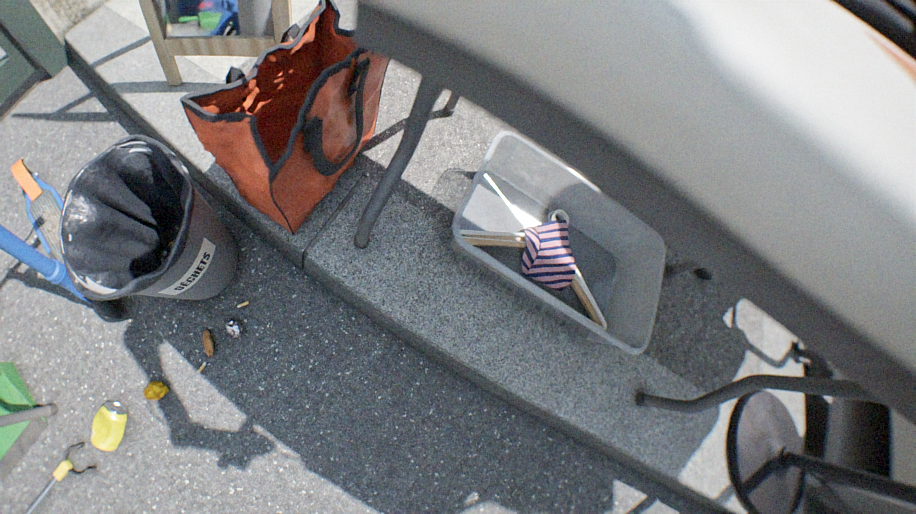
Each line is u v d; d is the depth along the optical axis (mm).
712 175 56
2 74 848
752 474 291
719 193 57
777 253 50
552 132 134
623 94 64
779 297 83
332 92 427
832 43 55
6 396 492
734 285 101
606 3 53
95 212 469
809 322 75
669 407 357
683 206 103
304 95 702
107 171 495
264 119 651
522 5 68
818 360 185
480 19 79
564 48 68
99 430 470
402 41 156
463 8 80
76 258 407
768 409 348
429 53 151
